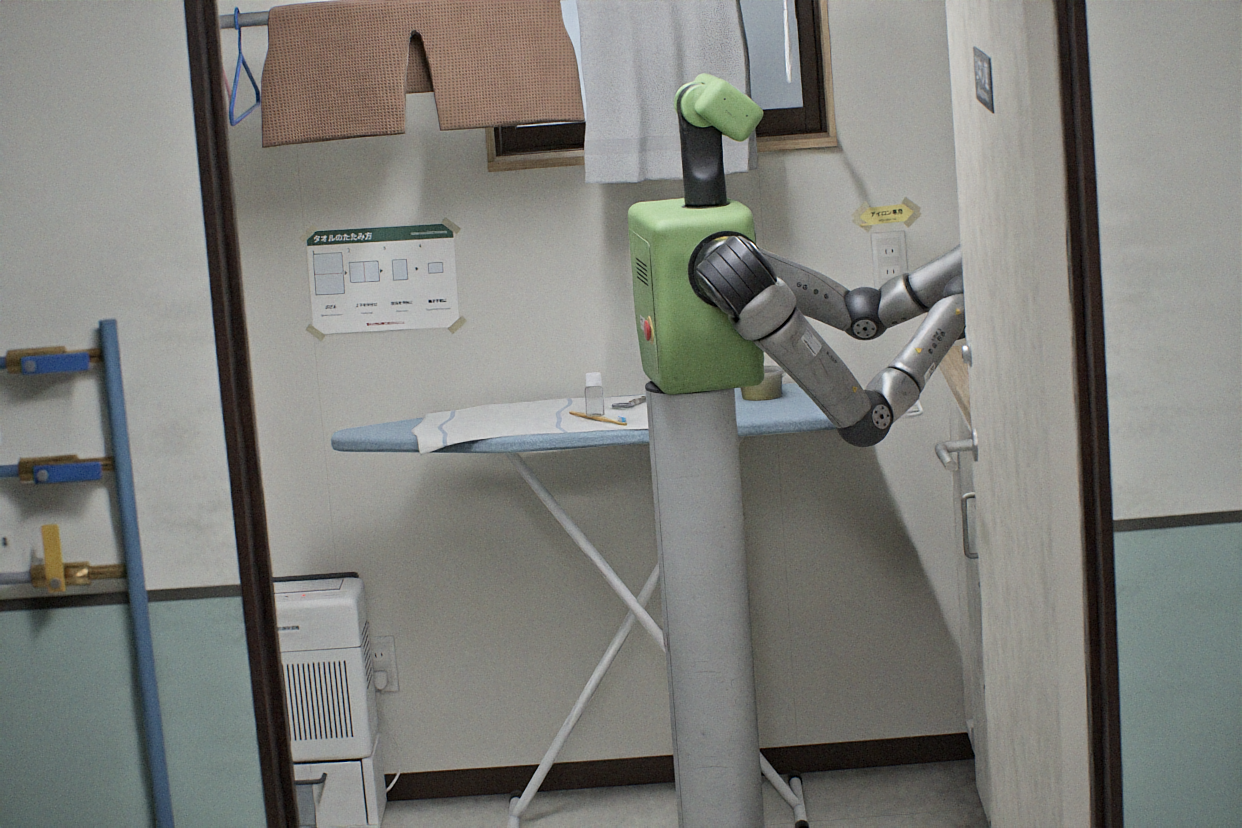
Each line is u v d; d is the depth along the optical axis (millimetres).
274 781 3690
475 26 5819
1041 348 3735
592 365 6237
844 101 6133
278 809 3700
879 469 6275
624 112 5847
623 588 6033
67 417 3610
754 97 6226
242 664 3666
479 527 6302
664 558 5222
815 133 6215
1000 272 4153
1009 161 3932
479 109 5849
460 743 6390
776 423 5826
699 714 5241
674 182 6166
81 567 3603
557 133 6261
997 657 4591
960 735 6377
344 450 5973
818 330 6221
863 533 6300
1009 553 4307
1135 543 3632
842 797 6216
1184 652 3657
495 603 6332
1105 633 3649
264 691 3669
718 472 5167
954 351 6149
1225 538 3630
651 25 5818
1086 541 3690
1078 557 3770
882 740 6380
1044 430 3767
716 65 5829
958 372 5927
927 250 6189
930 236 6184
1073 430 3740
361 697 6136
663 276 5024
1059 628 3788
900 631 6339
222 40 6116
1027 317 3864
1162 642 3655
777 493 6285
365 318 6219
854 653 6348
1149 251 3565
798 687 6363
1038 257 3701
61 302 3584
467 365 6239
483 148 6155
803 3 6180
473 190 6171
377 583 6326
